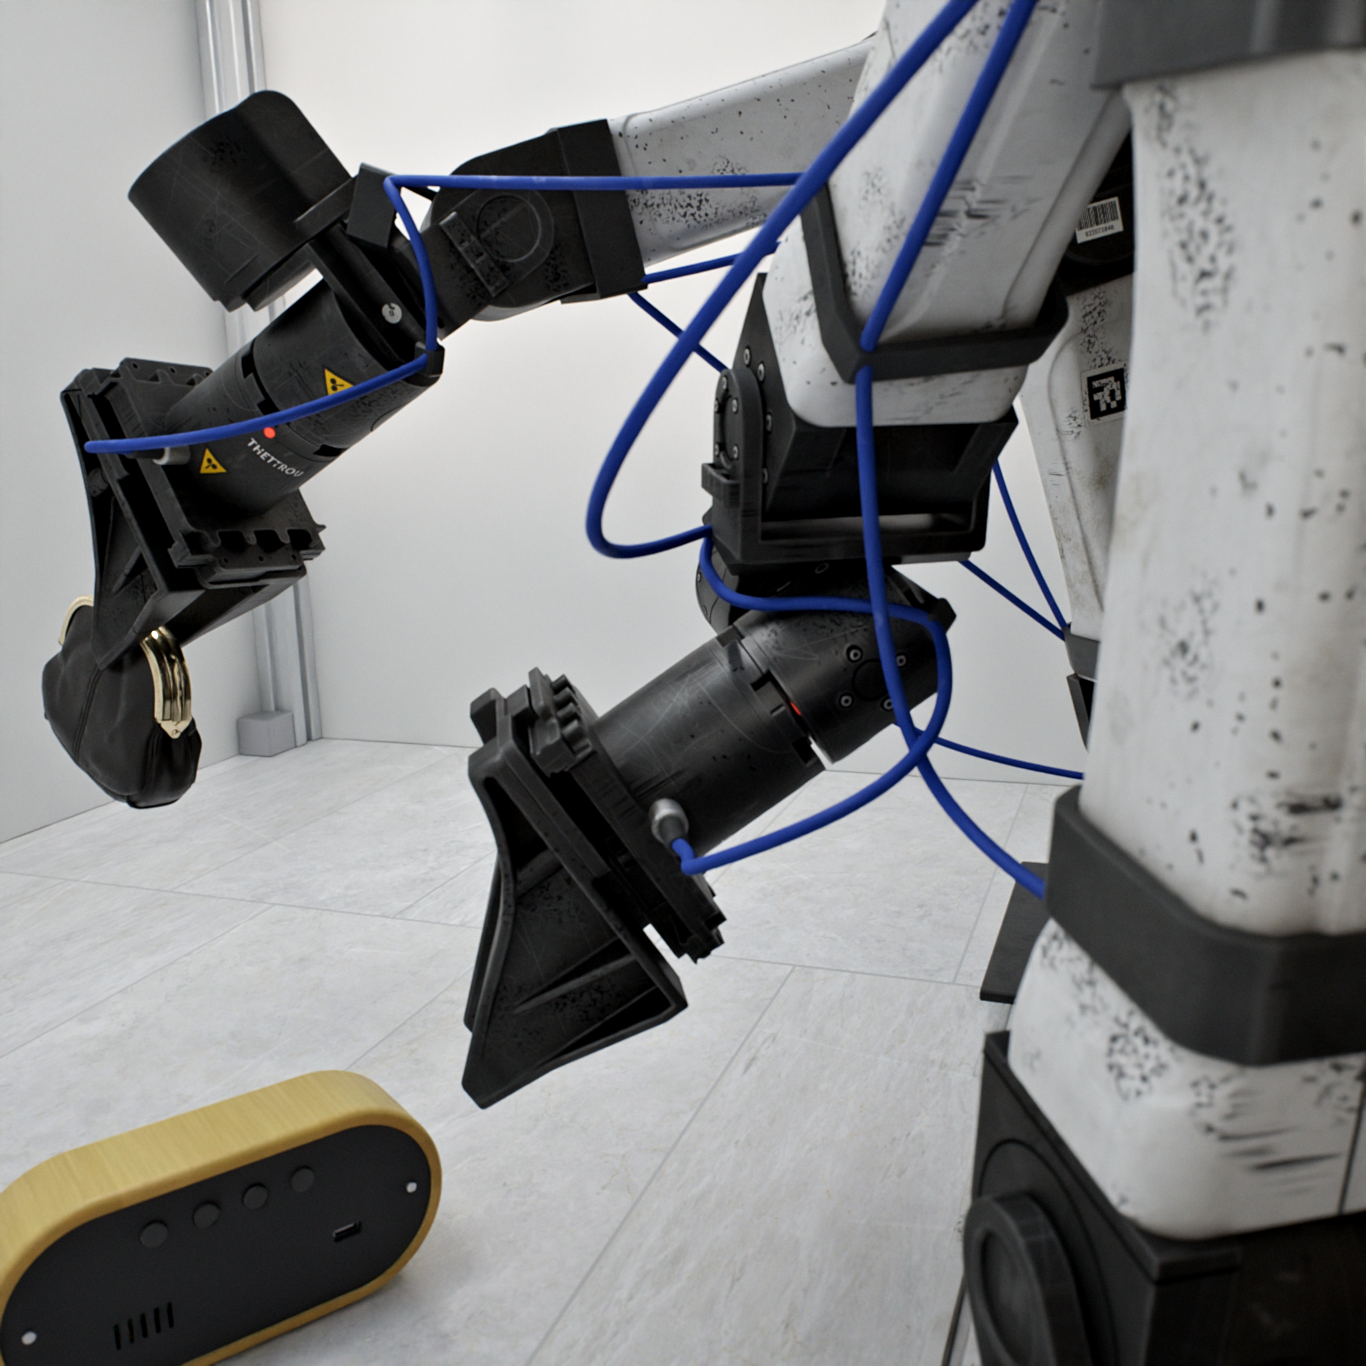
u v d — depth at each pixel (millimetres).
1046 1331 222
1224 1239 205
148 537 532
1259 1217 207
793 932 776
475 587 1214
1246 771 187
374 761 1208
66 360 1035
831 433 356
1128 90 195
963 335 324
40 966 759
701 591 495
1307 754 182
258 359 507
